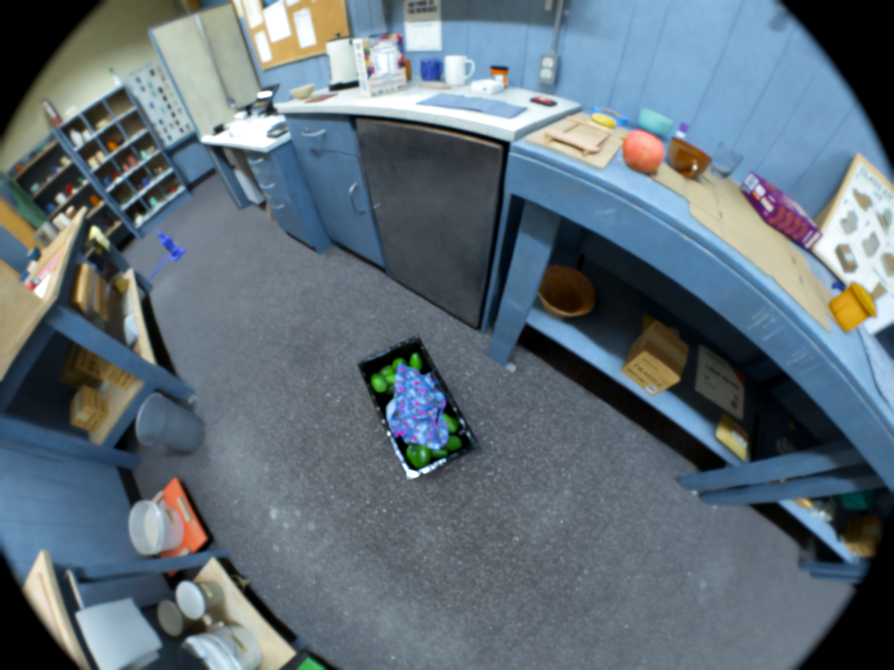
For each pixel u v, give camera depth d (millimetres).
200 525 766
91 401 701
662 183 372
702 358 805
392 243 1134
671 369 650
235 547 795
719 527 735
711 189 395
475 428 1060
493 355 1162
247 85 1293
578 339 876
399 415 977
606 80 538
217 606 568
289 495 926
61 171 890
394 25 699
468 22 589
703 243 311
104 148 1147
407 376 1054
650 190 356
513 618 690
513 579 769
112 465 790
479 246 833
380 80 619
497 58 668
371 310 1343
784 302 245
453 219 811
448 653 626
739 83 286
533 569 783
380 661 604
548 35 513
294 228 1450
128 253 1932
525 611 700
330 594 739
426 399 1029
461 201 734
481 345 1236
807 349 238
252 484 937
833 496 410
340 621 684
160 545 590
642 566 727
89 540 411
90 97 812
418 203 848
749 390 736
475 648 634
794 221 301
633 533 803
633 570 726
